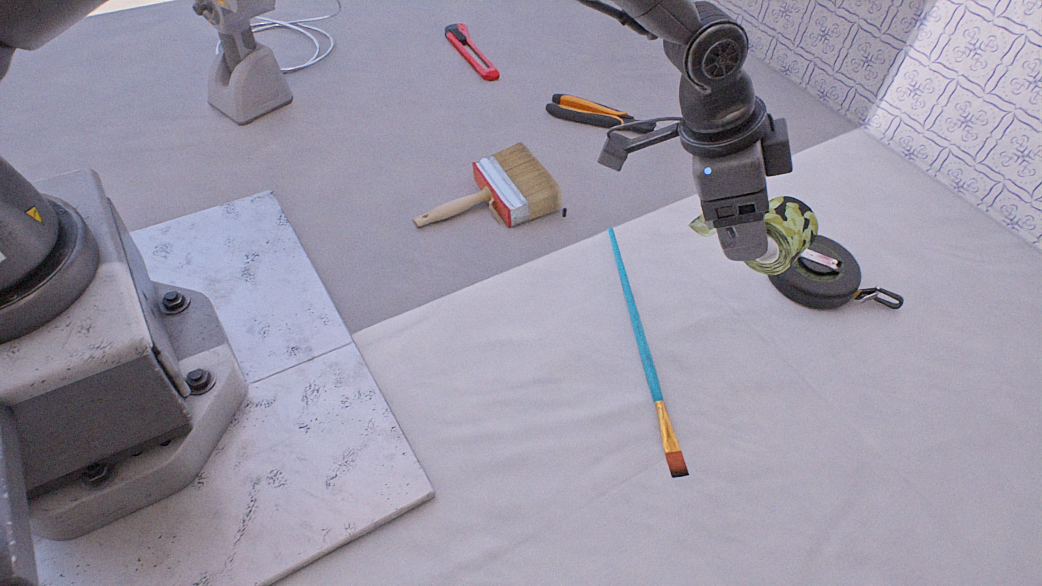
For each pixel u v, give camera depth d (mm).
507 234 784
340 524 537
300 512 541
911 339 719
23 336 428
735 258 586
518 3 1160
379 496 554
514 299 719
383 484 561
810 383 672
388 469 570
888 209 860
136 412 477
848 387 672
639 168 882
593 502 575
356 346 652
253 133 877
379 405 610
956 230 841
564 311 713
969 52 816
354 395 615
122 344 431
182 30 1031
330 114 915
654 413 637
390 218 789
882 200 871
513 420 623
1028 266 807
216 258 714
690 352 688
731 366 680
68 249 445
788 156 527
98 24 1027
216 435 569
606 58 1059
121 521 527
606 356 678
